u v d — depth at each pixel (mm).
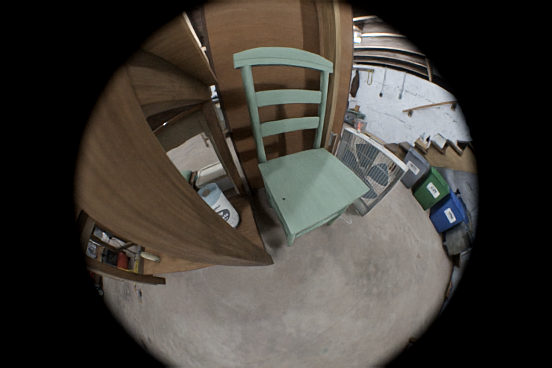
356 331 206
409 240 468
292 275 545
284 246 667
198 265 411
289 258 615
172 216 52
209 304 407
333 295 424
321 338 241
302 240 681
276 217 806
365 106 1615
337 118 624
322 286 475
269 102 312
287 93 301
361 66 928
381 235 588
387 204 743
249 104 290
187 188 81
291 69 312
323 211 319
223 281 525
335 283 471
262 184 880
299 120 409
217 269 576
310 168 449
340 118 630
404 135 1057
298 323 340
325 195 356
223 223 144
